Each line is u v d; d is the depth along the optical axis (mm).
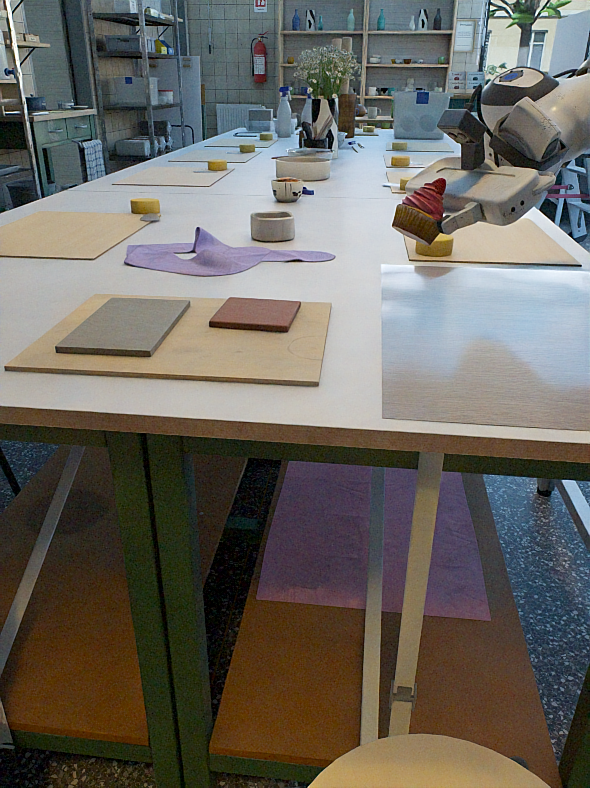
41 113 3713
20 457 2002
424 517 692
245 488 1858
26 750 1134
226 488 1481
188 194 1735
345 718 952
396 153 2697
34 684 1002
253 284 988
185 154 2583
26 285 977
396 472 1543
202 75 8022
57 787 1075
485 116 902
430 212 790
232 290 960
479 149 801
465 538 1324
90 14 5119
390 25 7528
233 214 1488
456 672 1026
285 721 947
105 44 5508
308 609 1146
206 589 1492
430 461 660
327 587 1194
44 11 5051
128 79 5362
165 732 905
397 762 635
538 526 1708
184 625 807
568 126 817
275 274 1039
